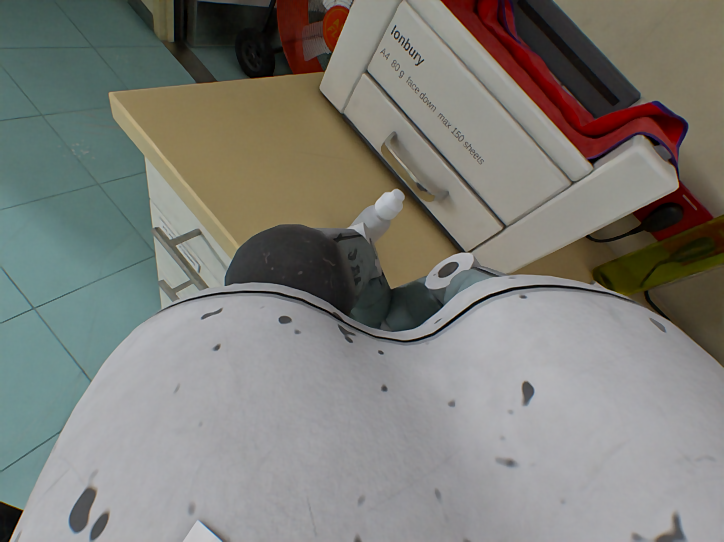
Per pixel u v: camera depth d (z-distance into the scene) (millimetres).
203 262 399
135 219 958
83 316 790
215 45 1482
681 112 532
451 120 334
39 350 723
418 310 100
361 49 357
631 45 529
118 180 988
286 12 1368
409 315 103
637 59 533
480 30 383
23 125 928
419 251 375
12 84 967
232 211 278
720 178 541
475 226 373
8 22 1053
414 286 103
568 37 466
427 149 363
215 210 271
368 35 344
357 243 66
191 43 1402
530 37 492
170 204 370
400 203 265
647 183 262
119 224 930
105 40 1209
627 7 512
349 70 379
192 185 271
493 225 358
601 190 284
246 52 1441
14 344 708
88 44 1163
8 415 655
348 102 397
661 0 488
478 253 392
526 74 391
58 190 894
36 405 681
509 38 395
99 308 814
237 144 316
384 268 335
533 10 474
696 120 526
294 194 322
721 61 481
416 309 100
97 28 1216
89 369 750
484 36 377
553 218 320
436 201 388
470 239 385
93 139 1009
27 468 635
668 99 533
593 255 624
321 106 415
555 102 386
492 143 320
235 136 320
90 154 983
